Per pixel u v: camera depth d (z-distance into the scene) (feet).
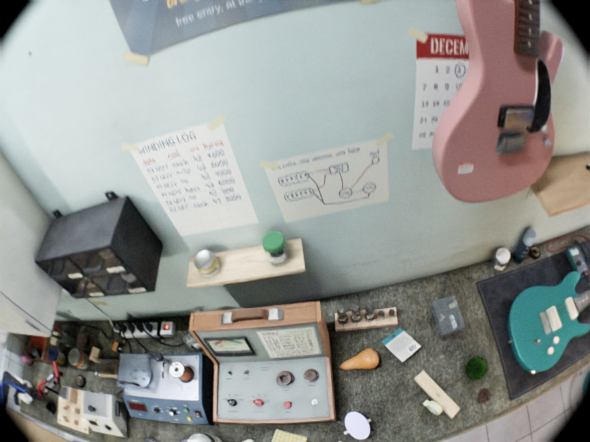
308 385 2.710
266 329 2.584
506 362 2.525
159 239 2.637
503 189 1.825
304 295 3.551
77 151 1.839
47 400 3.038
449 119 1.484
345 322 3.246
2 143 1.594
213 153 2.021
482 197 1.872
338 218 2.606
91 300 3.475
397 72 1.655
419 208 2.589
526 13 0.862
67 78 1.410
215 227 2.569
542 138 1.484
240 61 1.563
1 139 1.564
